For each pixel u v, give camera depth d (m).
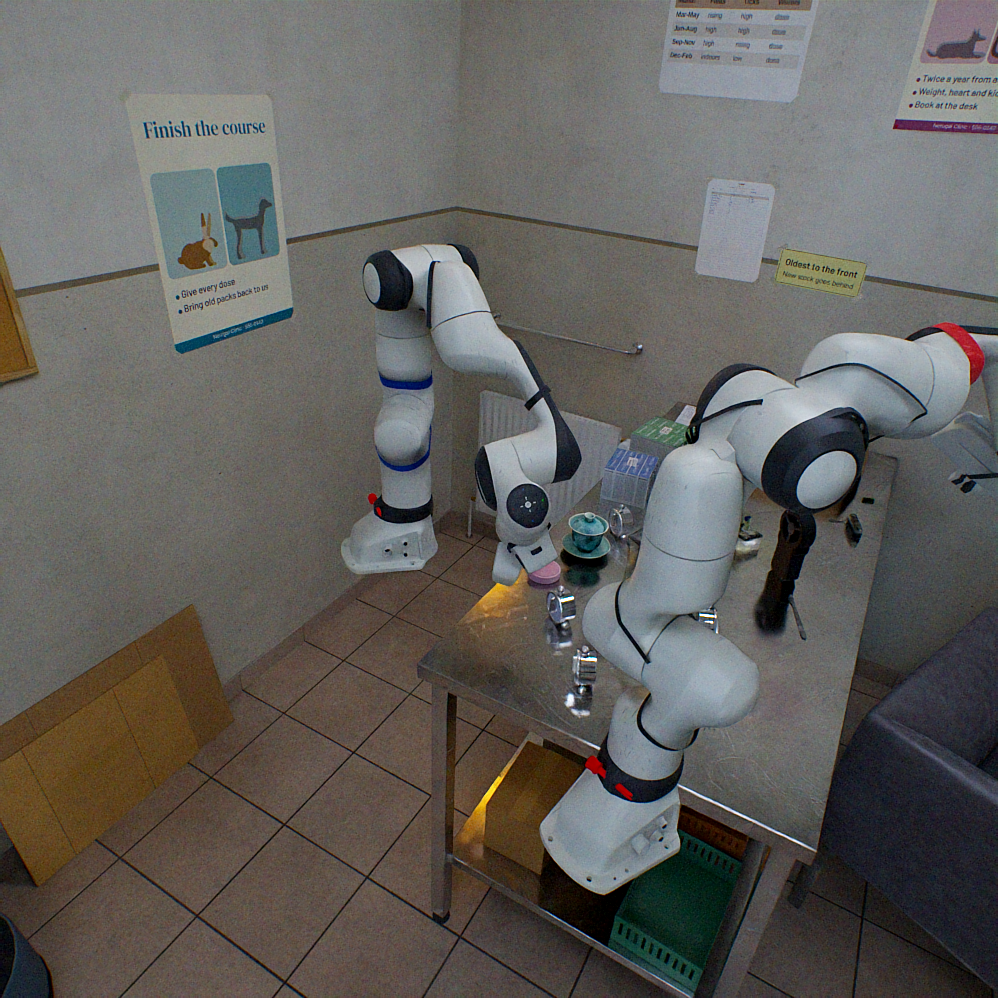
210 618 2.233
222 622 2.286
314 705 2.424
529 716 1.280
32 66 1.378
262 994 1.669
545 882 1.696
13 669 1.708
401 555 1.626
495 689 1.327
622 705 1.007
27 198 1.434
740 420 0.776
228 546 2.210
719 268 2.353
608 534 1.805
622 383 2.702
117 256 1.628
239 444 2.124
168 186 1.684
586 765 1.039
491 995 1.698
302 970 1.717
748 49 2.055
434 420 3.053
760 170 2.172
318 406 2.382
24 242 1.453
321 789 2.146
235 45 1.728
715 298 2.400
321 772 2.198
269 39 1.804
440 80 2.424
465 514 3.381
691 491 0.771
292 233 2.059
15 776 1.758
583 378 2.775
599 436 2.770
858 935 1.879
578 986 1.727
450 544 3.299
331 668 2.577
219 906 1.832
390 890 1.898
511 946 1.795
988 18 1.789
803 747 1.256
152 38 1.555
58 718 1.835
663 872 1.734
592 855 1.011
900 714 1.594
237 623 2.349
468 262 1.304
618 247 2.488
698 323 2.465
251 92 1.804
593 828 1.014
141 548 1.926
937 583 2.439
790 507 0.738
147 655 2.032
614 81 2.266
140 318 1.723
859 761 1.613
